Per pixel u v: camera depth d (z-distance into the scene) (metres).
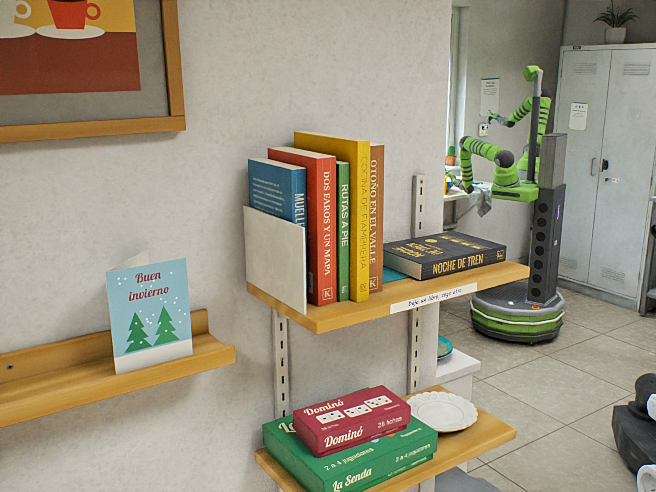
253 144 0.958
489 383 3.769
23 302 0.826
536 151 4.175
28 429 0.865
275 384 1.070
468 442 1.085
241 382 1.039
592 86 4.849
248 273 0.976
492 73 5.184
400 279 0.985
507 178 4.055
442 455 1.049
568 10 5.471
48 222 0.822
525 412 3.452
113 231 0.870
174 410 0.983
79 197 0.836
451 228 5.177
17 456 0.865
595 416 3.407
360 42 1.023
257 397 1.063
